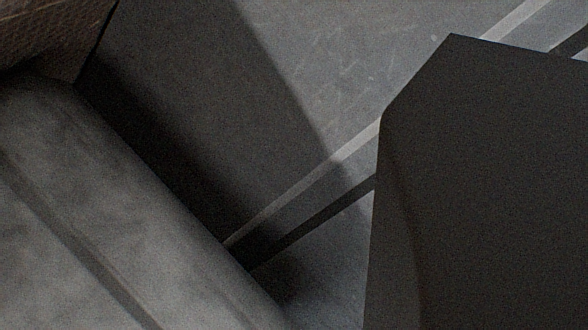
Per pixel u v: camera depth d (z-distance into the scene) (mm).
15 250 231
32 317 225
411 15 217
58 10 258
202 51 282
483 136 56
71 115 262
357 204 280
